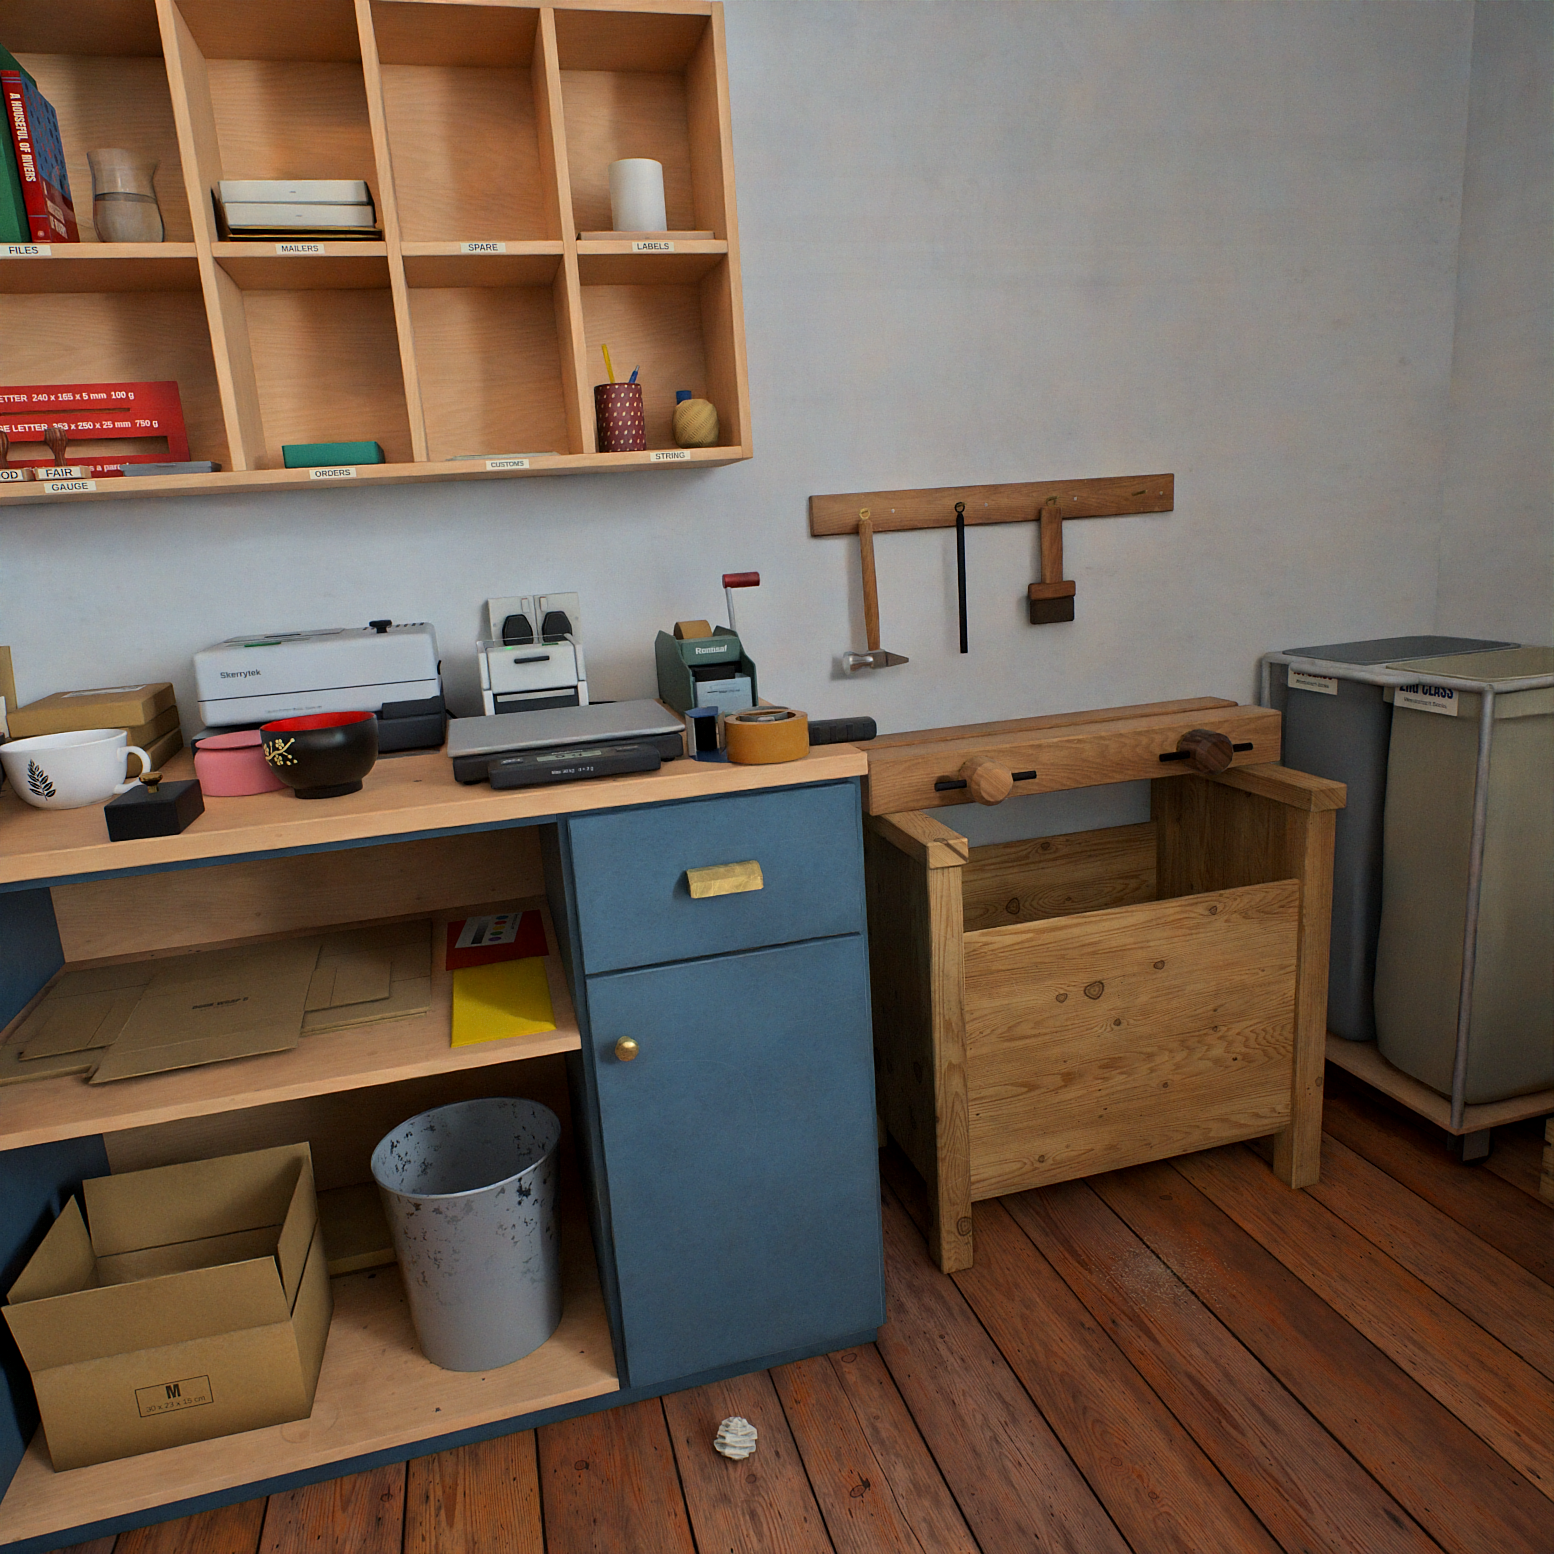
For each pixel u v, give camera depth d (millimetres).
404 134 1703
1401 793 1987
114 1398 1424
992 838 2209
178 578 1749
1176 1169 2045
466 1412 1482
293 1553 1381
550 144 1595
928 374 1994
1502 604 2222
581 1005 1405
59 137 1556
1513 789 1825
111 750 1395
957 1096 1744
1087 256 2027
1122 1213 1929
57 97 1583
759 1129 1483
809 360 1935
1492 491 2214
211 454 1720
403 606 1842
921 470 2025
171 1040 1437
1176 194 2048
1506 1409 1474
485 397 1805
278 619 1797
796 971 1452
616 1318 1504
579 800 1321
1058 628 2157
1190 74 2011
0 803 1446
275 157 1666
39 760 1343
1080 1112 1826
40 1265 1458
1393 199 2164
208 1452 1444
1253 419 2178
